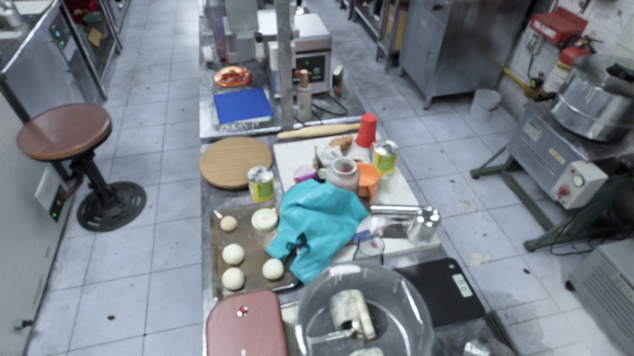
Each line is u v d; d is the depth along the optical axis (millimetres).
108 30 3430
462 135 2737
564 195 1697
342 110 1502
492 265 1951
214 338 621
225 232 1060
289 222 1022
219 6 1592
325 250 931
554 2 2345
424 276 945
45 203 1926
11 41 1941
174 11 4418
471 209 2226
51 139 1723
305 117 1431
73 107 1909
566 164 1754
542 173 1907
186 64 3492
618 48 2025
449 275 947
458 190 2338
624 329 1560
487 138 2713
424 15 2696
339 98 1565
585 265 1702
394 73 3385
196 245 2034
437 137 2719
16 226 1678
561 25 2233
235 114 1469
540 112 1894
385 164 1144
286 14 1081
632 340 1533
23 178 1784
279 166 1227
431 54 2684
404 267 964
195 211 2207
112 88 3185
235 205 1137
